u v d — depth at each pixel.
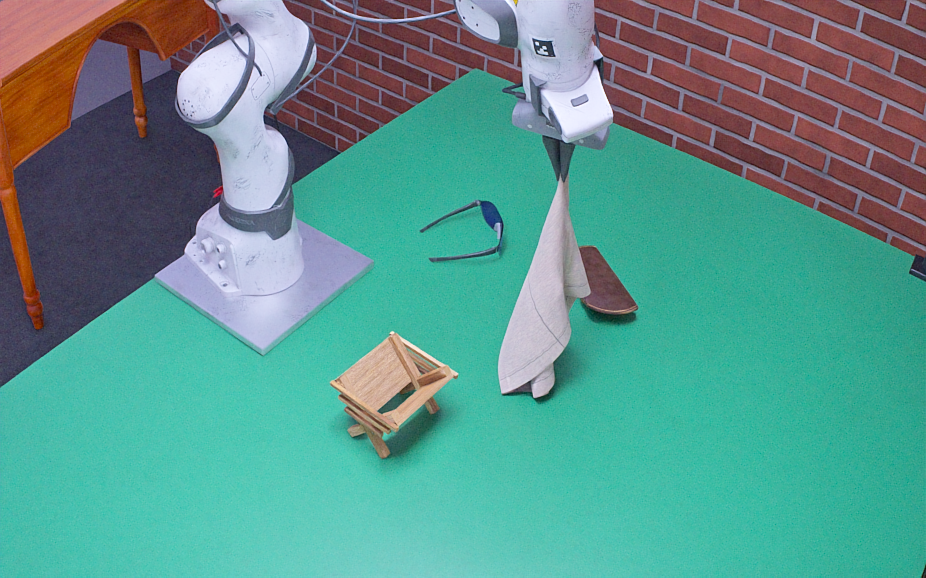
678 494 1.251
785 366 1.460
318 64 3.357
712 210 1.798
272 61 1.333
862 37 2.086
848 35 2.108
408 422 1.333
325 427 1.316
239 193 1.420
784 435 1.342
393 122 1.990
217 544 1.146
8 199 2.382
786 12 2.189
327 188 1.783
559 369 1.434
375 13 3.072
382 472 1.259
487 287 1.578
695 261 1.666
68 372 1.360
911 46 2.010
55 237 3.007
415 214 1.731
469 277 1.596
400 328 1.487
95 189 3.239
